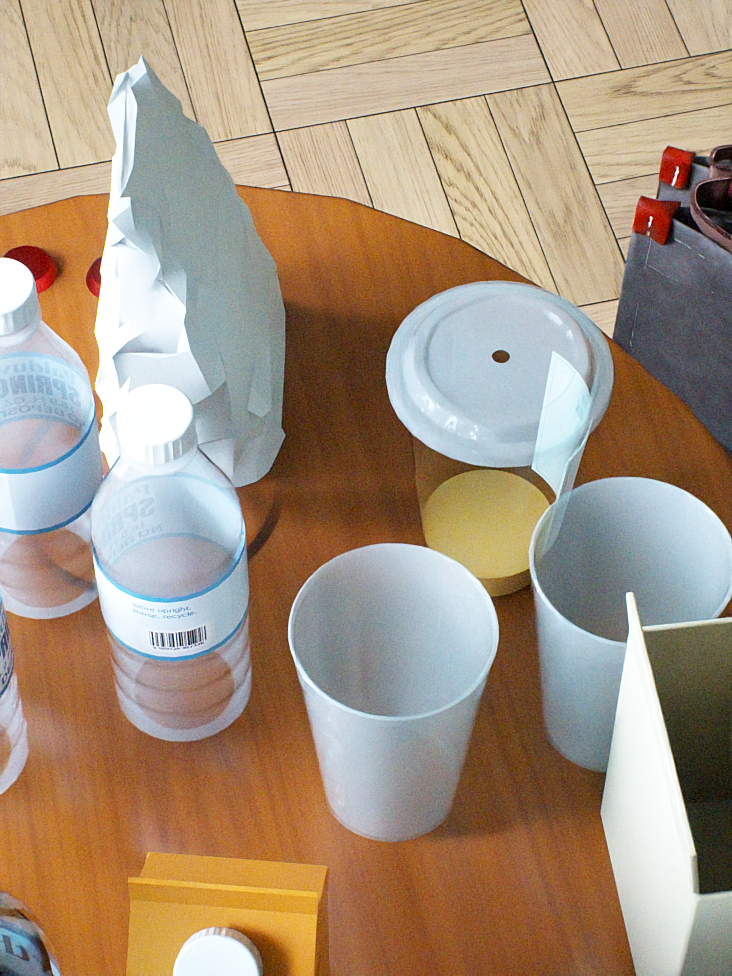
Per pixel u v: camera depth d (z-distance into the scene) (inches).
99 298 50.89
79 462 43.10
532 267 75.21
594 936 42.63
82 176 77.40
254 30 81.09
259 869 37.15
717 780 43.45
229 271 45.96
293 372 49.77
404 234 51.89
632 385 49.55
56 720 45.11
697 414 58.66
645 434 48.85
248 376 46.35
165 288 43.97
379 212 52.28
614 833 42.74
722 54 80.37
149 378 45.76
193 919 35.79
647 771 39.02
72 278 51.21
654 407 49.23
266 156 77.88
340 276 51.23
